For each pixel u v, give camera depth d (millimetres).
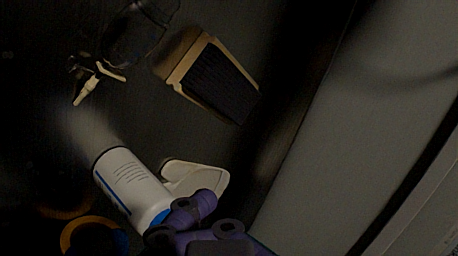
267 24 386
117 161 294
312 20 440
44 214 281
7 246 262
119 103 284
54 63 214
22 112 214
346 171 476
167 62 301
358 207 473
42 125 233
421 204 391
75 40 218
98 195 328
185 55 311
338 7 411
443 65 355
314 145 504
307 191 529
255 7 351
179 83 305
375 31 404
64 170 274
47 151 249
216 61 303
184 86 302
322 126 488
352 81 442
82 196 310
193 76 300
